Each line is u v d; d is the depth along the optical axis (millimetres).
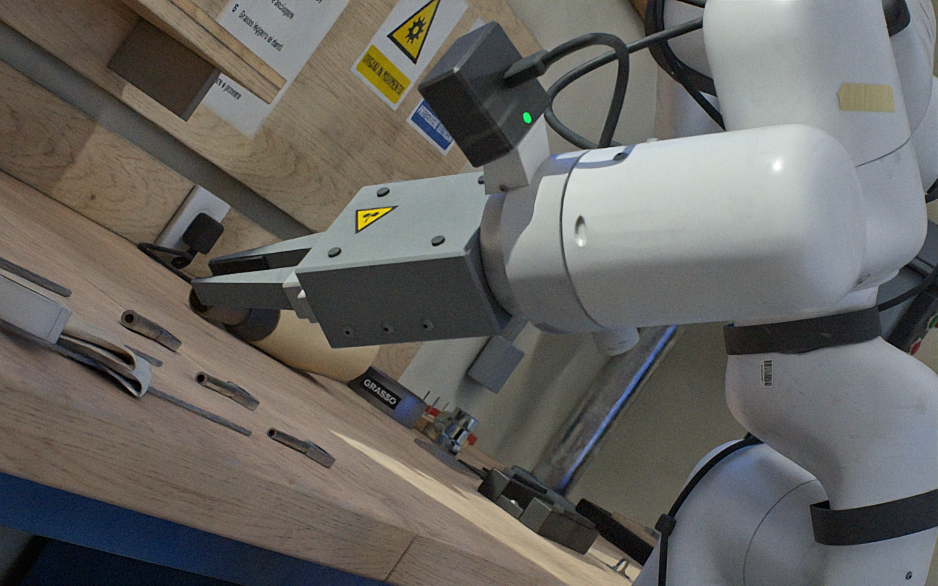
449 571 1566
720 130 1225
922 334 3360
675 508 1397
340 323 929
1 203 1726
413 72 2621
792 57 860
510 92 861
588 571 2158
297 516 1285
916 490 1295
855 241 838
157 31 2091
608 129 917
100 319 1401
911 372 1285
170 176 2308
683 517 1397
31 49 2028
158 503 1128
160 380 1300
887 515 1286
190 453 1126
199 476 1149
